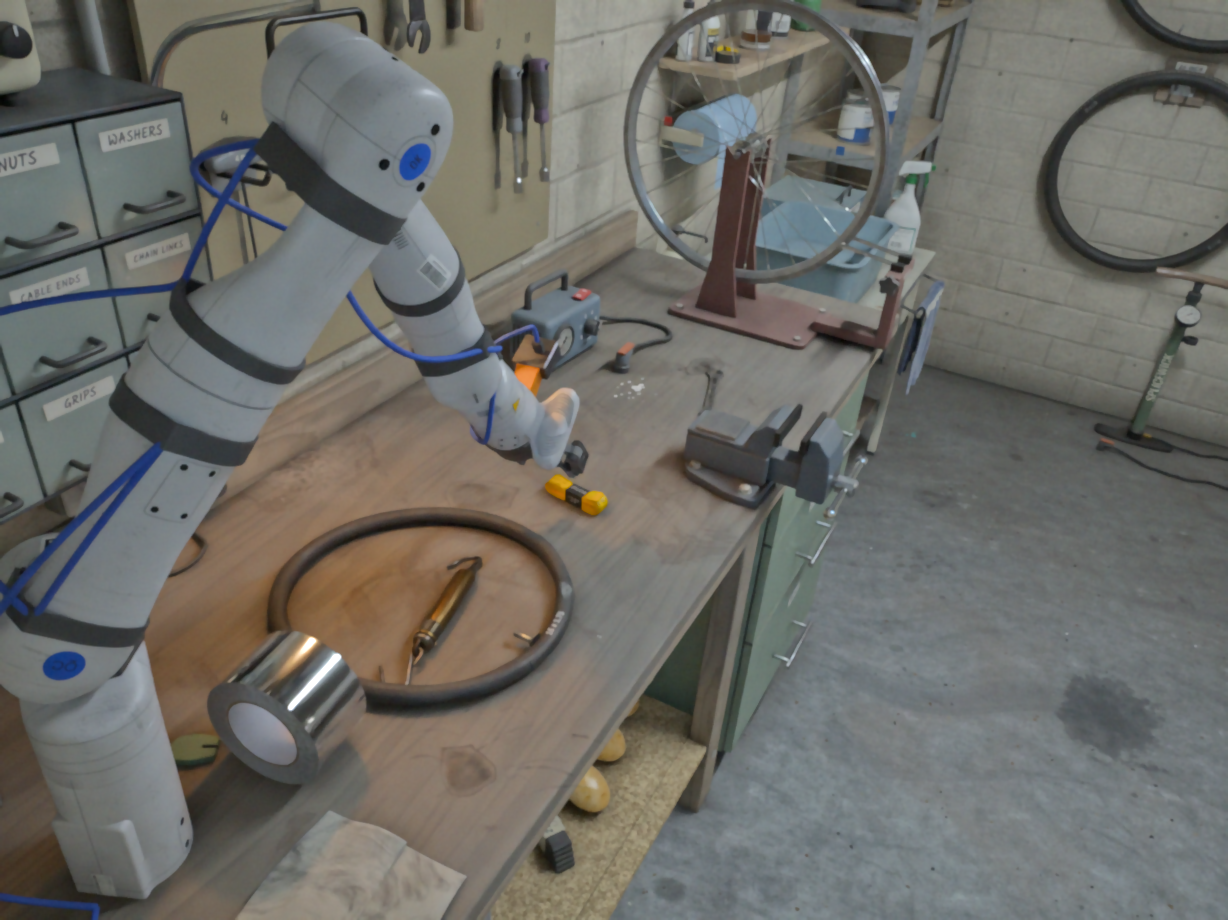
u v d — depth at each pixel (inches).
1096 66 121.94
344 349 56.94
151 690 29.88
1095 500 121.50
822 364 69.54
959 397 142.74
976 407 140.44
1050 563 109.66
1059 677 94.08
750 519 52.73
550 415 40.47
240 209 29.13
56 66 36.65
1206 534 116.78
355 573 46.66
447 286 30.01
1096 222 130.06
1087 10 119.72
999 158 132.24
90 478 24.62
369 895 32.61
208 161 42.07
